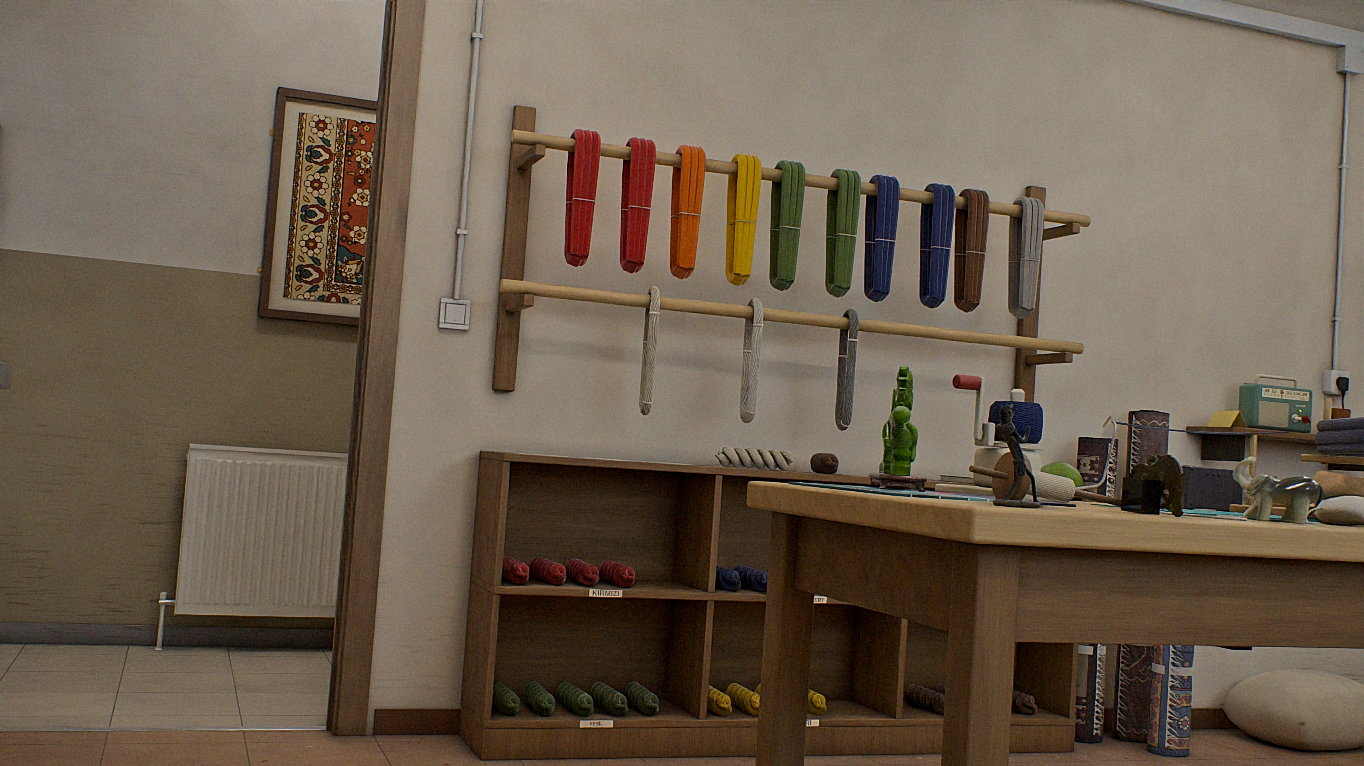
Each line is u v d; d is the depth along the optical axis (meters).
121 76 4.787
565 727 3.490
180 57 4.857
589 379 3.849
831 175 3.926
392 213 3.656
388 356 3.643
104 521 4.733
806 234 4.098
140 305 4.791
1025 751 3.969
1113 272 4.485
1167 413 4.319
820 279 4.110
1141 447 4.305
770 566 1.992
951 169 4.279
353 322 5.022
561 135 3.838
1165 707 4.079
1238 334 4.660
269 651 4.817
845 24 4.161
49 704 3.711
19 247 4.661
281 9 4.983
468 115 3.728
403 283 3.674
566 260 3.629
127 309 4.776
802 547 1.940
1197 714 4.550
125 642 4.740
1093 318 4.453
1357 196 4.862
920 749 3.848
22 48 4.679
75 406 4.710
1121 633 1.558
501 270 3.757
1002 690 1.487
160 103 4.830
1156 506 1.616
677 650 3.820
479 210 3.751
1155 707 4.102
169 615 4.799
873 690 3.961
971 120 4.309
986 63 4.334
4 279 4.642
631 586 3.608
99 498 4.729
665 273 3.937
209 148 4.884
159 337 4.810
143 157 4.806
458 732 3.688
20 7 4.680
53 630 4.661
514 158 3.756
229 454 4.753
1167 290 4.560
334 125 5.028
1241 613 1.619
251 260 4.925
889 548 1.704
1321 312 4.791
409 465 3.667
